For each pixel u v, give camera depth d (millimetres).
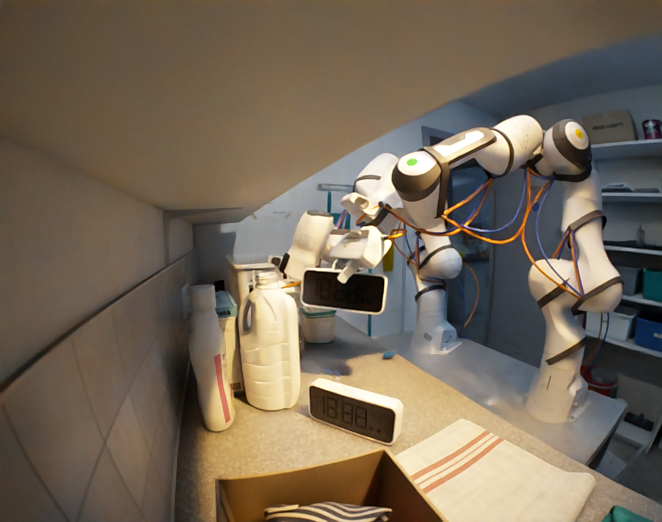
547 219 1796
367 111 140
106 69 69
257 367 557
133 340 318
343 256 627
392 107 134
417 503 218
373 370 757
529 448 374
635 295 1114
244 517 249
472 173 4317
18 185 104
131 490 192
